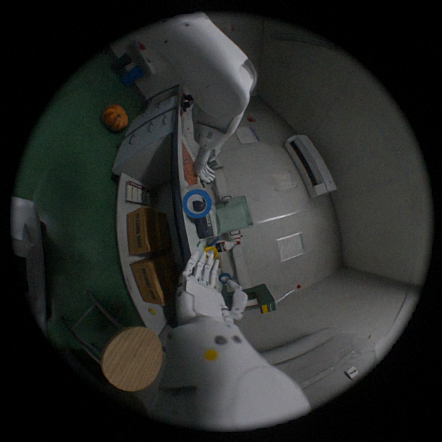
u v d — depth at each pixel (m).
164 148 0.580
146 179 0.839
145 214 0.617
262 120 1.056
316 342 0.175
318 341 0.173
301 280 0.789
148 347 0.156
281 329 0.434
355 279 0.411
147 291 0.523
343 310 0.268
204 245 0.527
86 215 0.360
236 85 0.053
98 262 0.393
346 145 0.390
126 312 0.430
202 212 0.380
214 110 0.099
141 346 0.137
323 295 0.537
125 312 0.422
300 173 0.896
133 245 0.575
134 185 0.705
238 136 1.047
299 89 0.414
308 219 0.854
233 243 0.769
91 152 0.330
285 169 0.937
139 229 0.585
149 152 0.556
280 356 0.201
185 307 0.083
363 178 0.351
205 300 0.107
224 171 1.006
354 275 0.459
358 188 0.436
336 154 0.553
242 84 0.052
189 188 0.451
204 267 0.205
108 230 0.549
